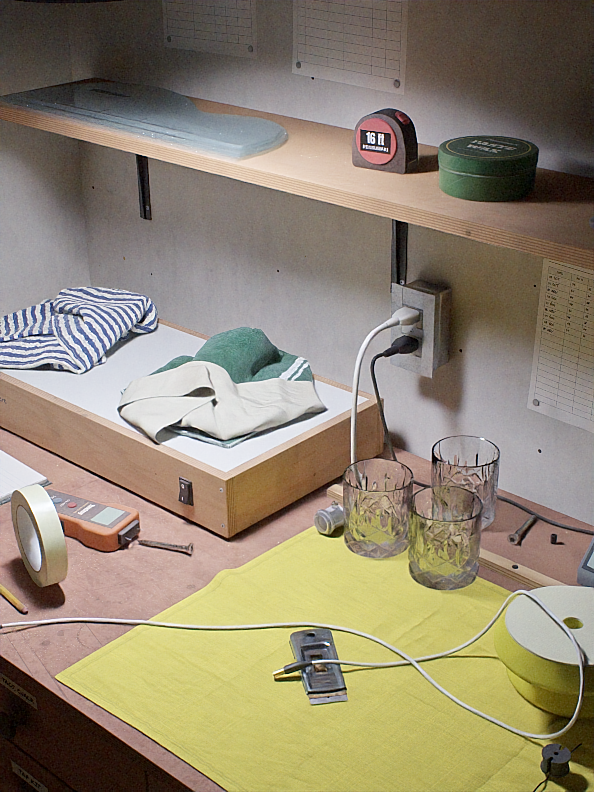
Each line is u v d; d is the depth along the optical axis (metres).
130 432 1.629
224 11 1.737
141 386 1.675
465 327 1.627
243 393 1.682
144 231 2.019
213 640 1.367
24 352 1.825
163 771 1.191
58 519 1.413
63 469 1.723
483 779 1.169
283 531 1.571
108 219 2.074
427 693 1.282
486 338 1.609
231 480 1.519
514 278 1.548
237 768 1.187
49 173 2.039
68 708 1.283
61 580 1.448
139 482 1.636
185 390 1.646
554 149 1.451
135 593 1.453
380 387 1.768
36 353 1.817
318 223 1.748
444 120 1.544
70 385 1.763
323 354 1.826
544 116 1.446
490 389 1.632
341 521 1.556
